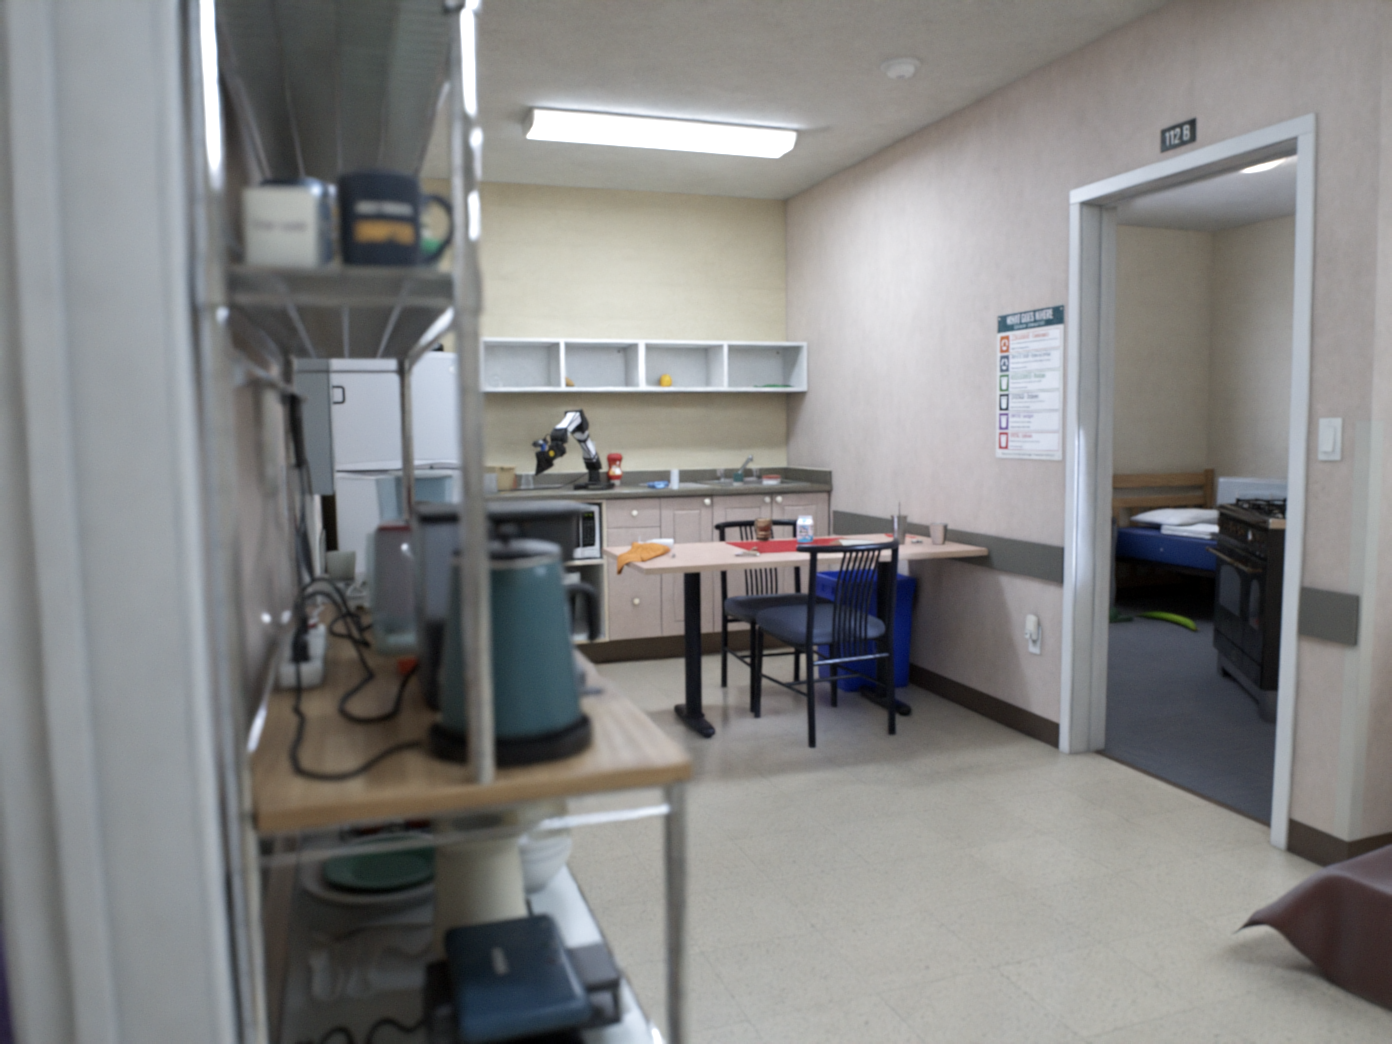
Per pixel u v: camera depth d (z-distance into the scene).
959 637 4.565
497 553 1.081
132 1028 0.888
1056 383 3.859
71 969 0.857
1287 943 2.414
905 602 4.843
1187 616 6.570
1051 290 3.867
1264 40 2.902
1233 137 3.029
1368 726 2.744
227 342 0.907
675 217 5.945
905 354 4.908
